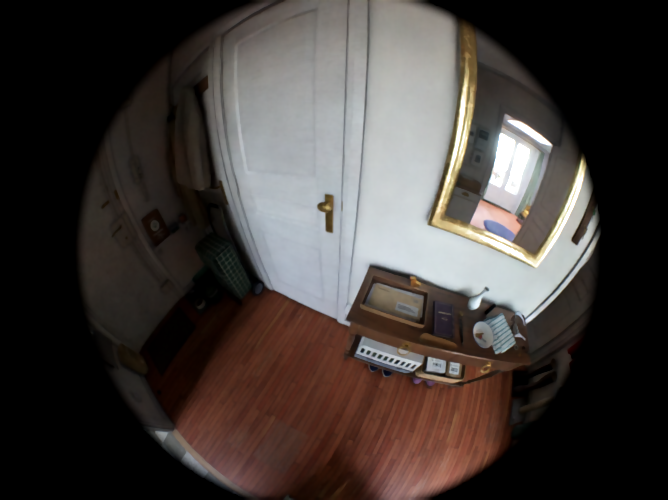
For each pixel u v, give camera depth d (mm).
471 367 976
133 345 694
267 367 1062
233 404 777
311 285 1222
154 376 665
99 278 400
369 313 629
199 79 445
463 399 779
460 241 550
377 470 456
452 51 169
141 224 823
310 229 860
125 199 594
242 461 413
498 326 499
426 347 522
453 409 738
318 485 355
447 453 442
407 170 494
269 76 413
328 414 829
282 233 981
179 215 1204
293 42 289
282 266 1236
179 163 675
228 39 253
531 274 430
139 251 845
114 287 571
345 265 892
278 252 1138
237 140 674
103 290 437
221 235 1448
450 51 172
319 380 1025
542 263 374
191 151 658
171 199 1073
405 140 435
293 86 429
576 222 185
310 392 952
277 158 671
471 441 447
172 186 1038
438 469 341
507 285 530
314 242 909
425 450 524
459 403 763
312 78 396
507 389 681
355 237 769
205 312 1337
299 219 858
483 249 516
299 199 767
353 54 284
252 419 723
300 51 317
